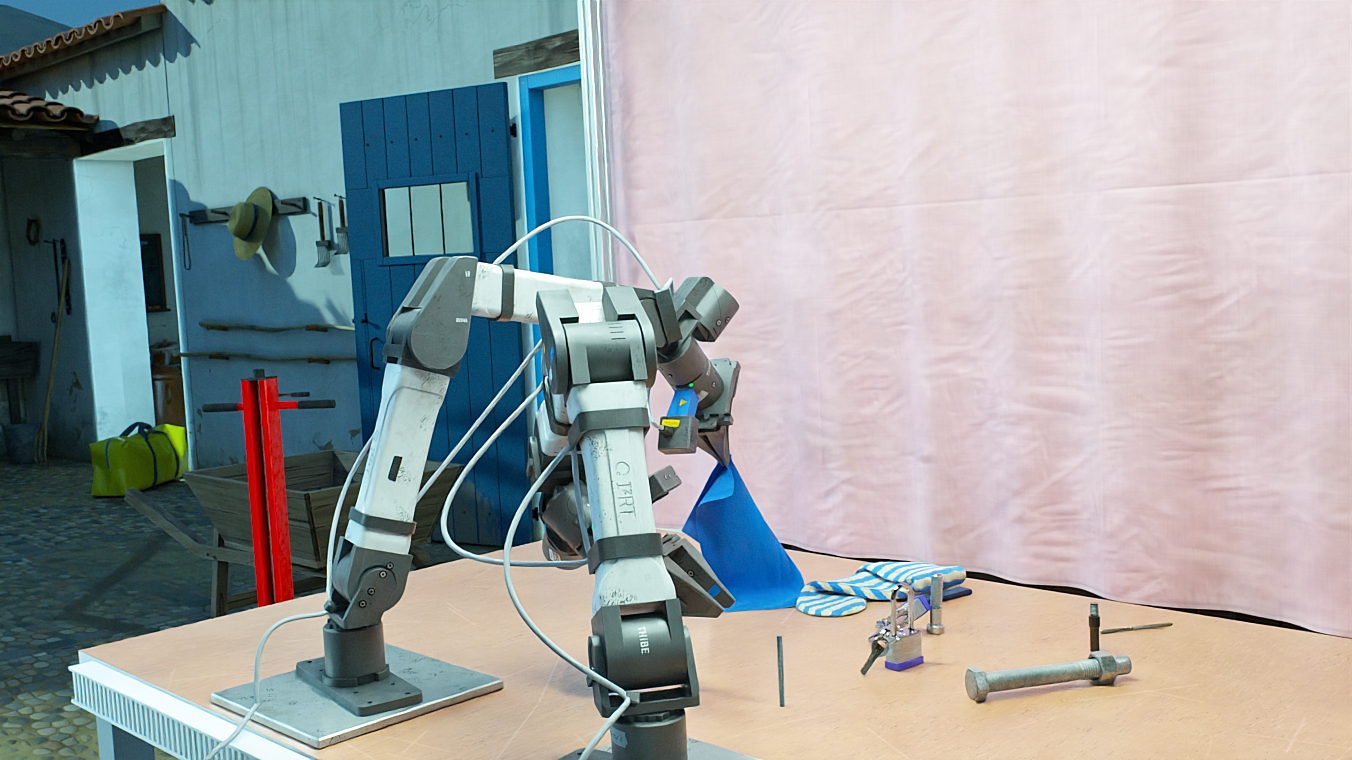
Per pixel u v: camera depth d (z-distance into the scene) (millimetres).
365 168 5943
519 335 5642
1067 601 1640
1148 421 1585
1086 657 1416
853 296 1889
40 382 9769
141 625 4784
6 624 4888
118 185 9157
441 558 5663
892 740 1203
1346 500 1432
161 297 10768
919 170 1786
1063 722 1228
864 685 1359
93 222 9042
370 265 5988
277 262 7214
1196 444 1563
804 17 1892
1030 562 1729
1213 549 1568
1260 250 1495
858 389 1900
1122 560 1621
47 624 4860
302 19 6791
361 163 5951
